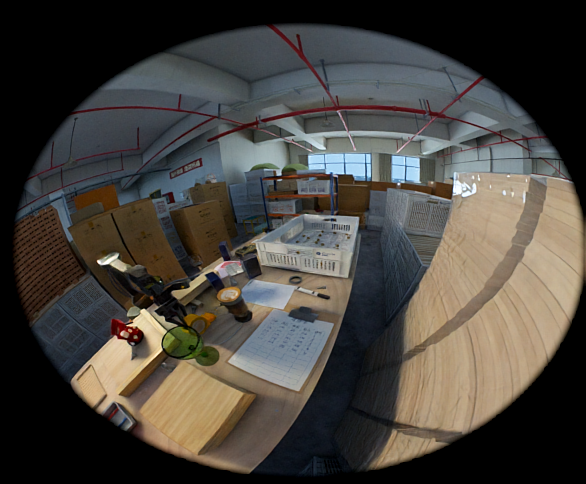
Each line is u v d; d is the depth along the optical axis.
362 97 1.650
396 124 2.469
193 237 1.790
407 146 4.426
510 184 0.085
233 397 0.160
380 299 1.400
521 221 0.082
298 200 2.897
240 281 0.681
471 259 0.220
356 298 1.459
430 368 0.192
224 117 1.784
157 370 0.220
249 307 0.529
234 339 0.391
